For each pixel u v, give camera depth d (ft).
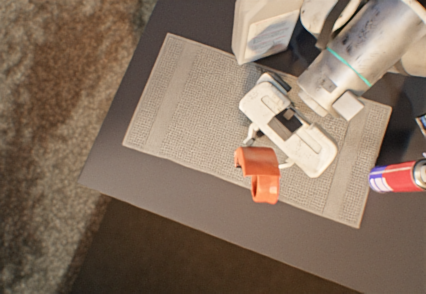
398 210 2.550
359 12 1.597
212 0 2.826
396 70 1.848
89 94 5.477
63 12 5.715
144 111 2.648
